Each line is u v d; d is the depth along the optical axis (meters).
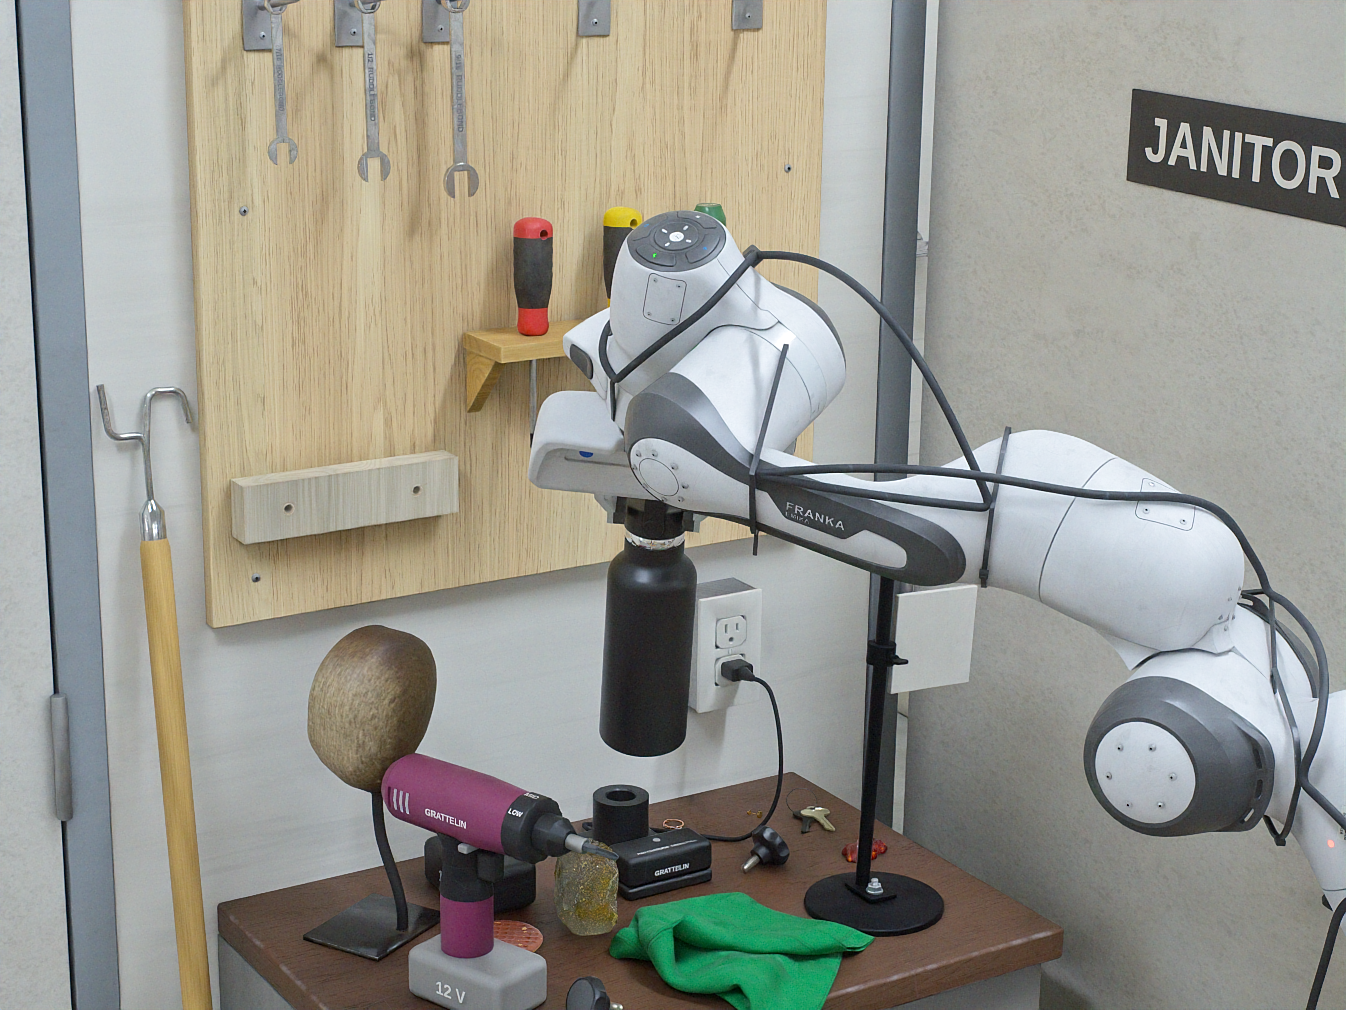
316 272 2.085
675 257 1.726
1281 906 2.116
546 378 2.230
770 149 2.299
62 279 1.988
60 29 1.939
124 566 2.080
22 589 2.037
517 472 2.237
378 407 2.147
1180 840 2.221
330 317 2.102
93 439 2.039
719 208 2.228
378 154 2.046
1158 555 1.591
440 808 1.969
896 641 2.174
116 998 2.169
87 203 1.988
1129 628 1.615
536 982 2.004
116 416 2.044
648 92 2.215
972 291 2.388
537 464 1.916
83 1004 2.153
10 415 1.996
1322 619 2.030
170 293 2.044
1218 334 2.096
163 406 2.064
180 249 2.039
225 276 2.042
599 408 1.906
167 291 2.042
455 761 2.303
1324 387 1.996
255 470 2.099
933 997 2.147
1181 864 2.224
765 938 2.086
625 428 1.722
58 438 2.018
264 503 2.080
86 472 2.038
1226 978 2.190
